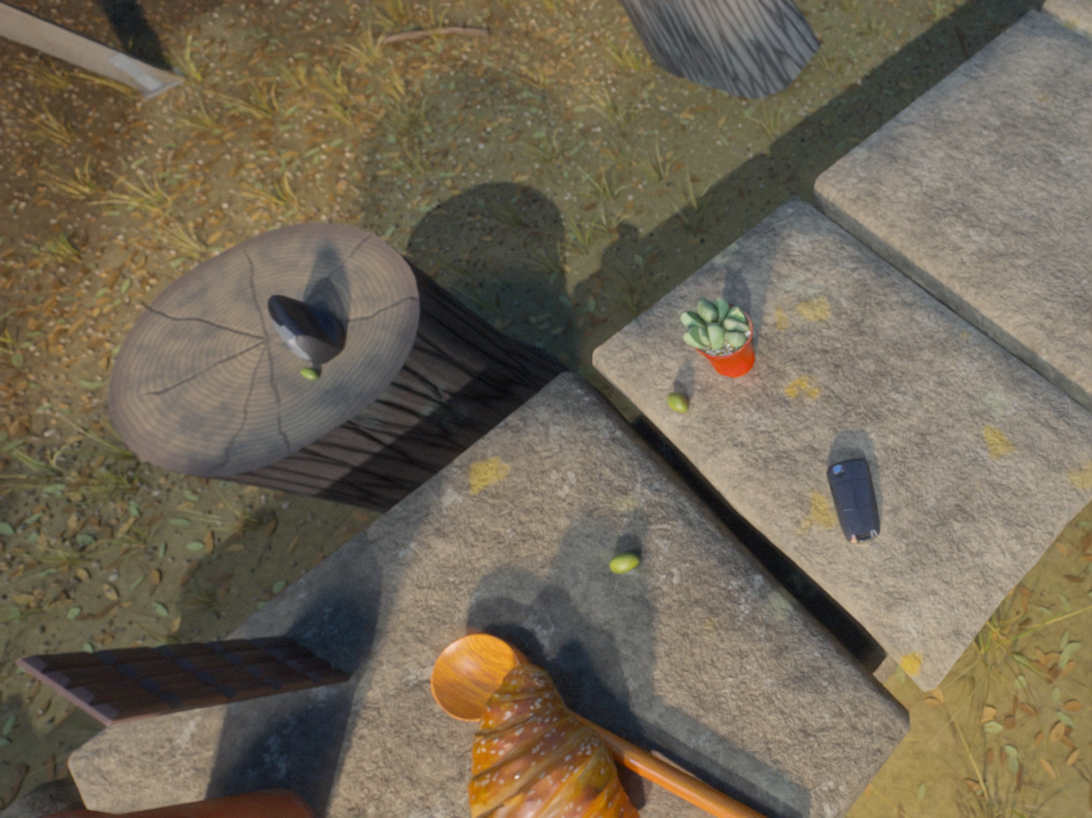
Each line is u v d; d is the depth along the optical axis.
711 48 1.472
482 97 1.558
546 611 0.364
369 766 0.328
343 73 1.591
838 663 0.354
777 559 0.451
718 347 0.374
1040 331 0.452
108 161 1.447
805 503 0.394
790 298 0.461
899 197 0.505
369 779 0.326
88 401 1.182
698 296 0.461
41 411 1.170
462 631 0.358
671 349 0.441
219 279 0.779
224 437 0.688
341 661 0.350
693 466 0.481
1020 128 0.542
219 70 1.583
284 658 0.332
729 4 1.357
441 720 0.338
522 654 0.343
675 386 0.428
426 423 0.802
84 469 1.125
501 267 1.332
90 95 1.541
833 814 0.322
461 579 0.371
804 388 0.429
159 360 0.728
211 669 0.293
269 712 0.338
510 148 1.478
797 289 0.465
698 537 0.383
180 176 1.431
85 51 1.421
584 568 0.374
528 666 0.315
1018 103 0.556
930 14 1.726
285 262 0.791
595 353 0.440
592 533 0.384
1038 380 0.434
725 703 0.344
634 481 0.399
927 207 0.501
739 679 0.349
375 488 0.831
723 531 0.392
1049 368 0.455
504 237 1.368
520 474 0.399
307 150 1.472
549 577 0.372
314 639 0.355
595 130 1.512
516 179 1.441
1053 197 0.508
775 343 0.444
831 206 0.522
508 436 0.410
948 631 0.362
